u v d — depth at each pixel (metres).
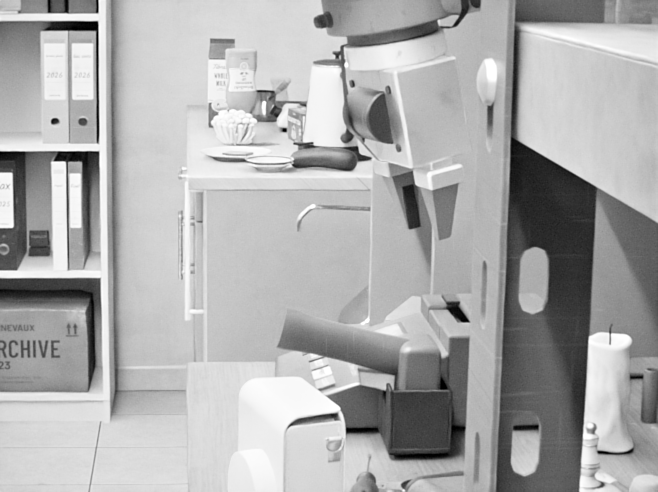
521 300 1.643
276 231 3.170
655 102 0.276
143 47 4.508
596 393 1.482
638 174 0.287
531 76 0.376
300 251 3.184
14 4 4.414
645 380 1.581
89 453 4.113
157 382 4.709
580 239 0.434
